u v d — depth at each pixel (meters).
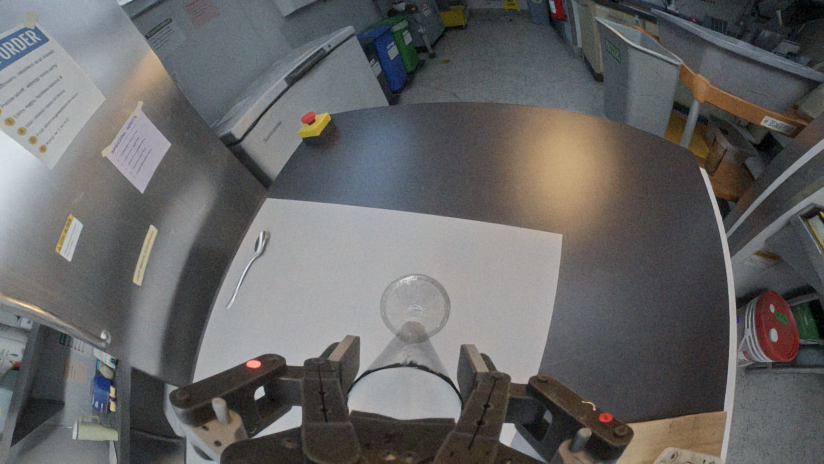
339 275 0.417
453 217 0.405
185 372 0.495
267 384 0.082
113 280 0.285
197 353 0.442
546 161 0.401
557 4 1.336
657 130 0.438
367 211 0.464
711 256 0.187
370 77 1.341
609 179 0.343
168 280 0.477
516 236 0.355
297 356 0.367
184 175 0.495
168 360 0.442
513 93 1.653
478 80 1.864
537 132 0.439
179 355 0.487
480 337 0.306
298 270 0.450
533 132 0.442
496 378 0.088
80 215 0.167
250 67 1.162
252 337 0.411
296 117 0.964
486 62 2.016
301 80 0.923
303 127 0.624
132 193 0.337
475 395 0.069
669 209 0.270
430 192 0.443
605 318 0.257
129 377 0.330
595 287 0.282
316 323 0.386
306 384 0.068
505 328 0.301
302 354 0.366
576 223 0.333
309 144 0.655
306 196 0.549
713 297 0.160
